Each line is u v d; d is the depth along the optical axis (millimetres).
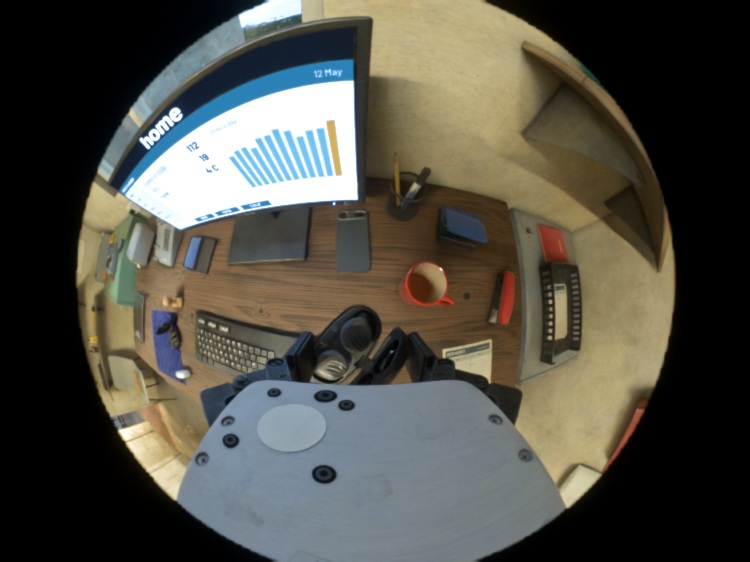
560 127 118
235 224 407
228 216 304
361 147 194
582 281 488
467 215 421
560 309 455
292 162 203
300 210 422
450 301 334
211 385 337
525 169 323
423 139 320
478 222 404
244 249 397
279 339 367
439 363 94
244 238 402
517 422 703
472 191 482
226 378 348
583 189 270
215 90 55
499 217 473
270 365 83
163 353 323
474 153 331
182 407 821
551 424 438
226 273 397
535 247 491
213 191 211
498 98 164
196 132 91
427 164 401
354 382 137
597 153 68
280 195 274
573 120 80
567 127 102
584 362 394
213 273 394
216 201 240
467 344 405
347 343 129
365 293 412
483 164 359
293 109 121
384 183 463
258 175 212
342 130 162
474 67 118
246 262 393
